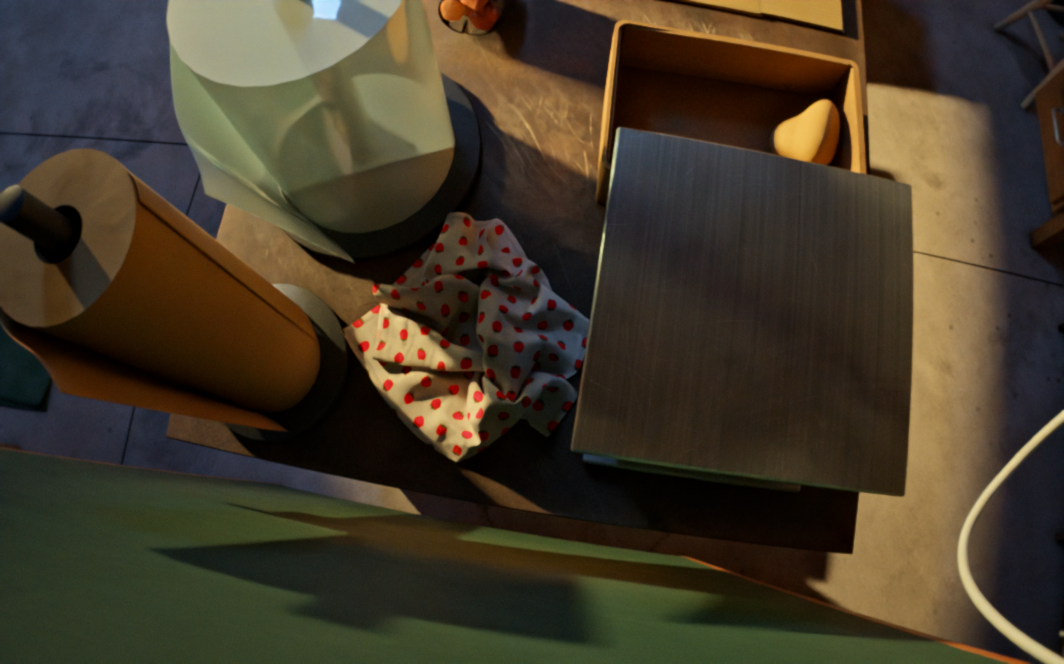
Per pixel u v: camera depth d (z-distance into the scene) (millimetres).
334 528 751
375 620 313
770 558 1533
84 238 369
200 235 476
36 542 279
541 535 1553
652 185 526
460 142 799
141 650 183
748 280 507
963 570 278
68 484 530
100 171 379
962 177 1764
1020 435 1589
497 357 710
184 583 291
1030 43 1888
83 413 1622
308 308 753
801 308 502
